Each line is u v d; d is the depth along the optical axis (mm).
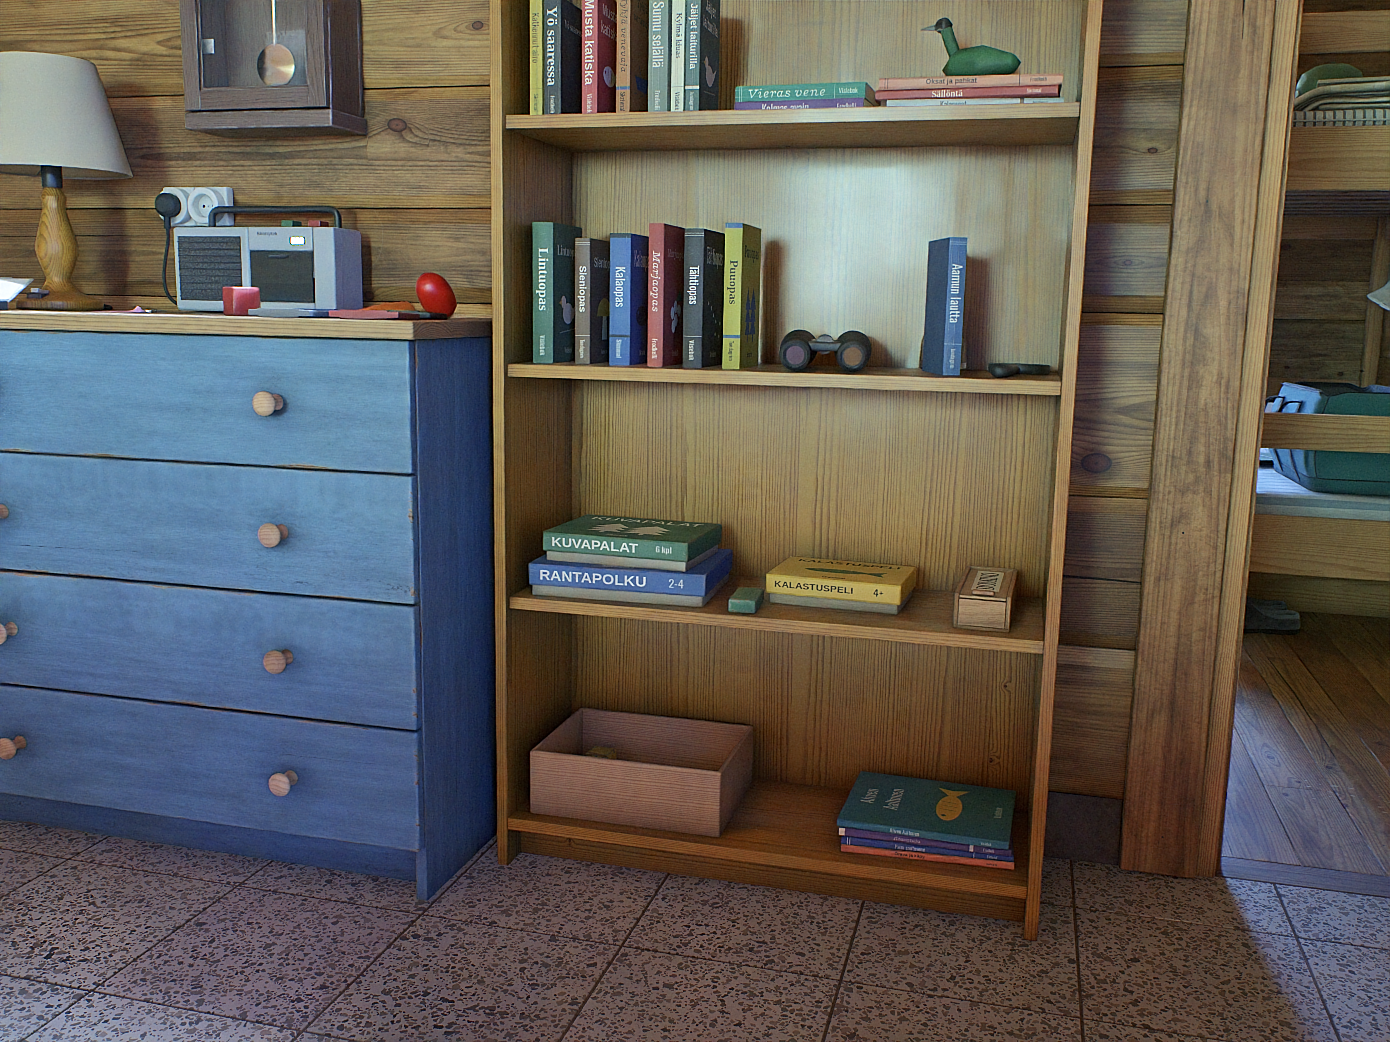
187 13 2018
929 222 1871
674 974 1620
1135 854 1934
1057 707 1948
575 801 1904
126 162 2111
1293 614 3443
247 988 1569
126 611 1839
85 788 1913
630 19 1737
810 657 2029
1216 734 1890
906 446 1934
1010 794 1922
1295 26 1712
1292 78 1752
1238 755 2469
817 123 1643
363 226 2128
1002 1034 1499
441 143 2069
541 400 1937
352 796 1787
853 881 1832
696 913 1784
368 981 1590
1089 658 1927
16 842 1975
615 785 1882
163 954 1646
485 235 2073
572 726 2072
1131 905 1833
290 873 1886
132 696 1862
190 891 1823
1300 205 4399
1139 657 1884
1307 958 1691
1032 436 1881
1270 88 1732
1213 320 1782
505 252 1772
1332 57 4828
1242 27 1713
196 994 1553
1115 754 1936
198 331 1717
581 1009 1539
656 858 1910
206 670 1819
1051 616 1644
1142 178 1795
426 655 1754
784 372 1701
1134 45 1770
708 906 1806
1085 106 1534
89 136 2022
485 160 2053
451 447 1790
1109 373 1848
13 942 1670
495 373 1797
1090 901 1843
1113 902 1841
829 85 1676
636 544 1831
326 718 1778
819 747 2050
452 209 2090
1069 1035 1499
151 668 1844
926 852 1784
